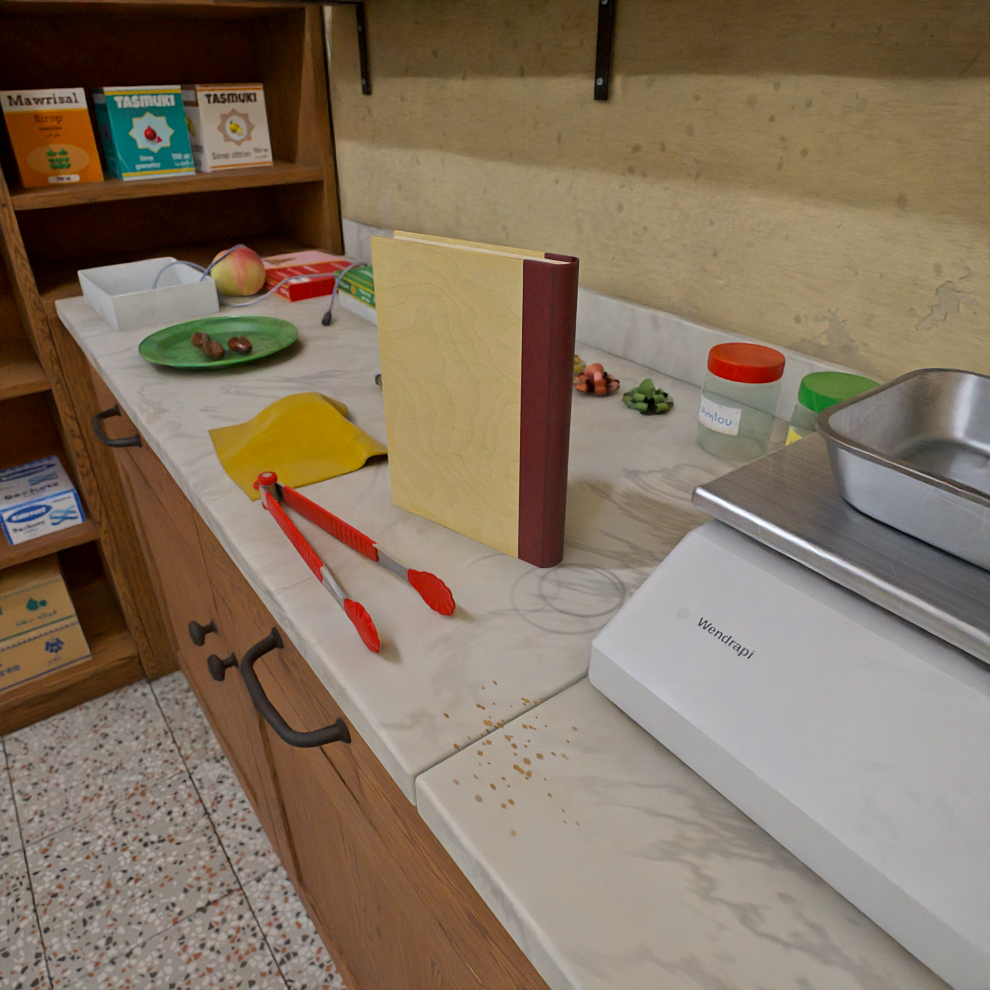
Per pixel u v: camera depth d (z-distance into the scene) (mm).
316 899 1005
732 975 282
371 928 741
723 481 418
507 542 531
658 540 552
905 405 442
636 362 888
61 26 1279
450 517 560
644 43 762
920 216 597
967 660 317
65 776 1395
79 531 1399
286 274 1184
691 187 772
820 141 645
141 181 1246
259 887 1205
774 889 313
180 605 1237
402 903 563
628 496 610
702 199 765
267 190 1622
